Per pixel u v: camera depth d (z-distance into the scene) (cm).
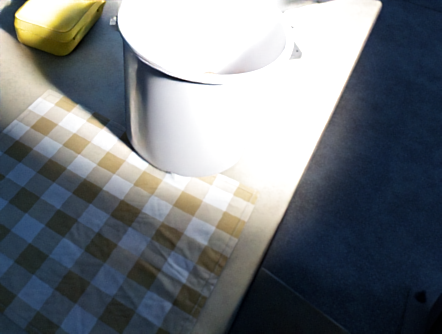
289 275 169.6
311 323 110.4
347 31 139.8
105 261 88.6
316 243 178.5
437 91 237.9
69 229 92.8
